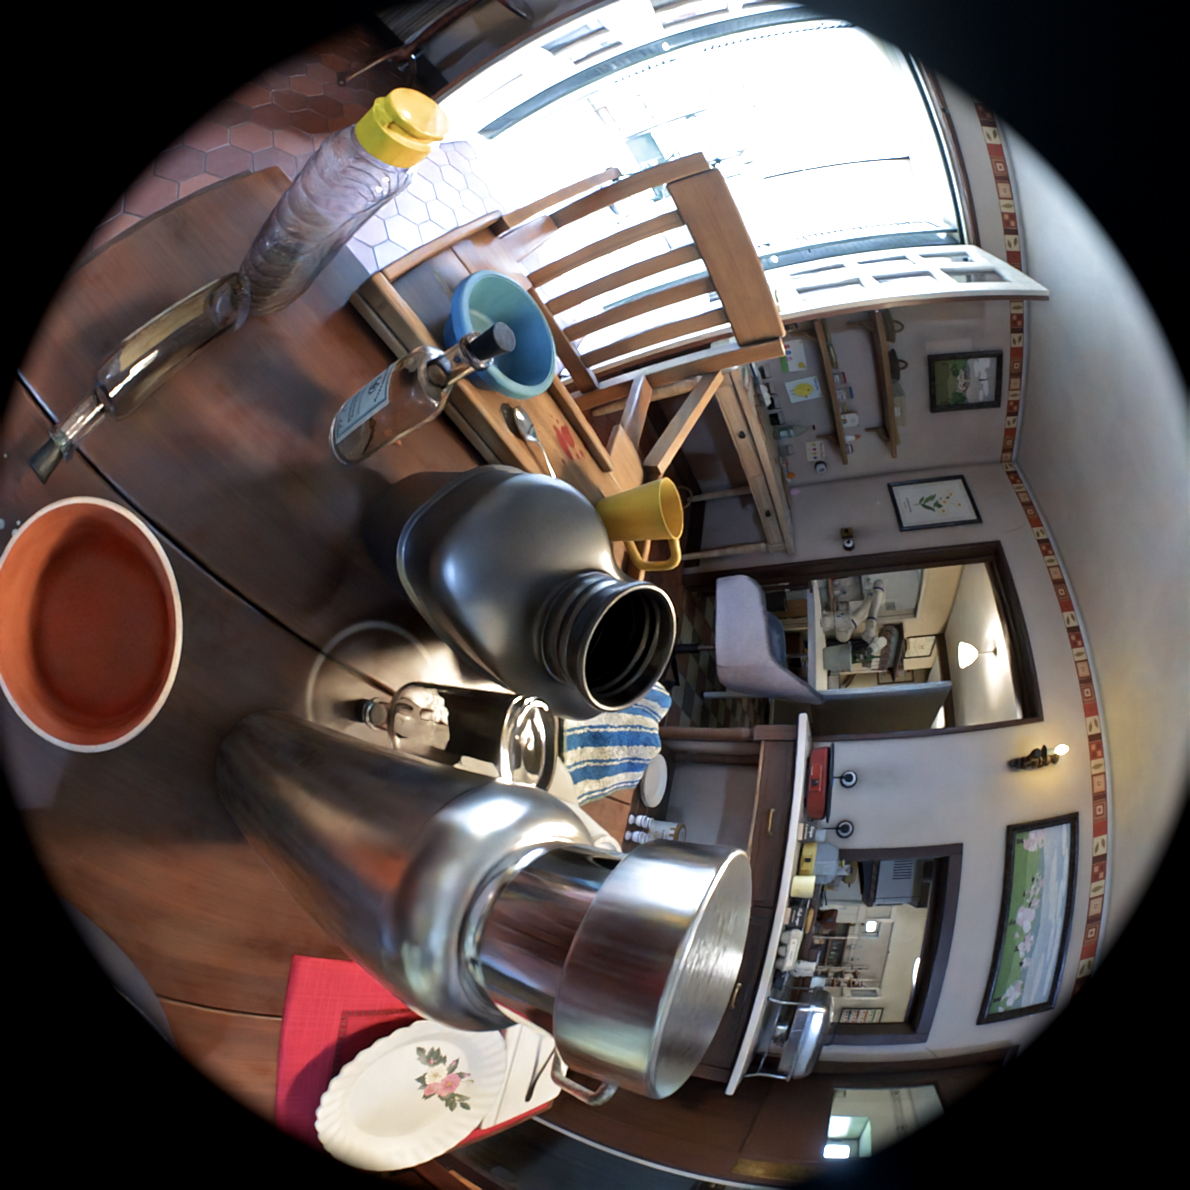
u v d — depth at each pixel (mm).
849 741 1823
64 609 88
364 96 731
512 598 160
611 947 54
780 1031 954
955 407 1896
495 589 156
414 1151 116
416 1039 183
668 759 2099
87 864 69
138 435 121
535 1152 612
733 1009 996
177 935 97
